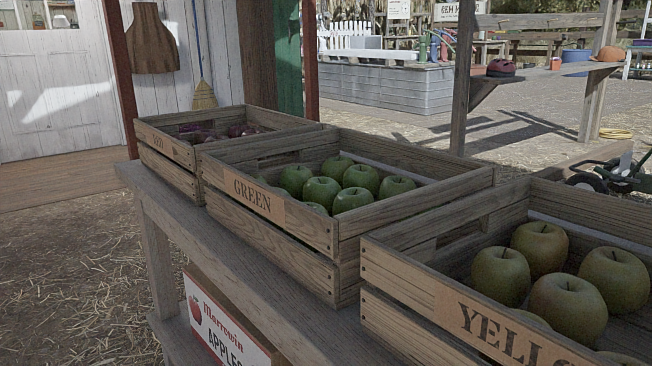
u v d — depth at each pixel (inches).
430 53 215.36
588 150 150.36
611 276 20.63
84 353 61.25
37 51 148.88
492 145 159.63
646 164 134.68
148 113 173.60
